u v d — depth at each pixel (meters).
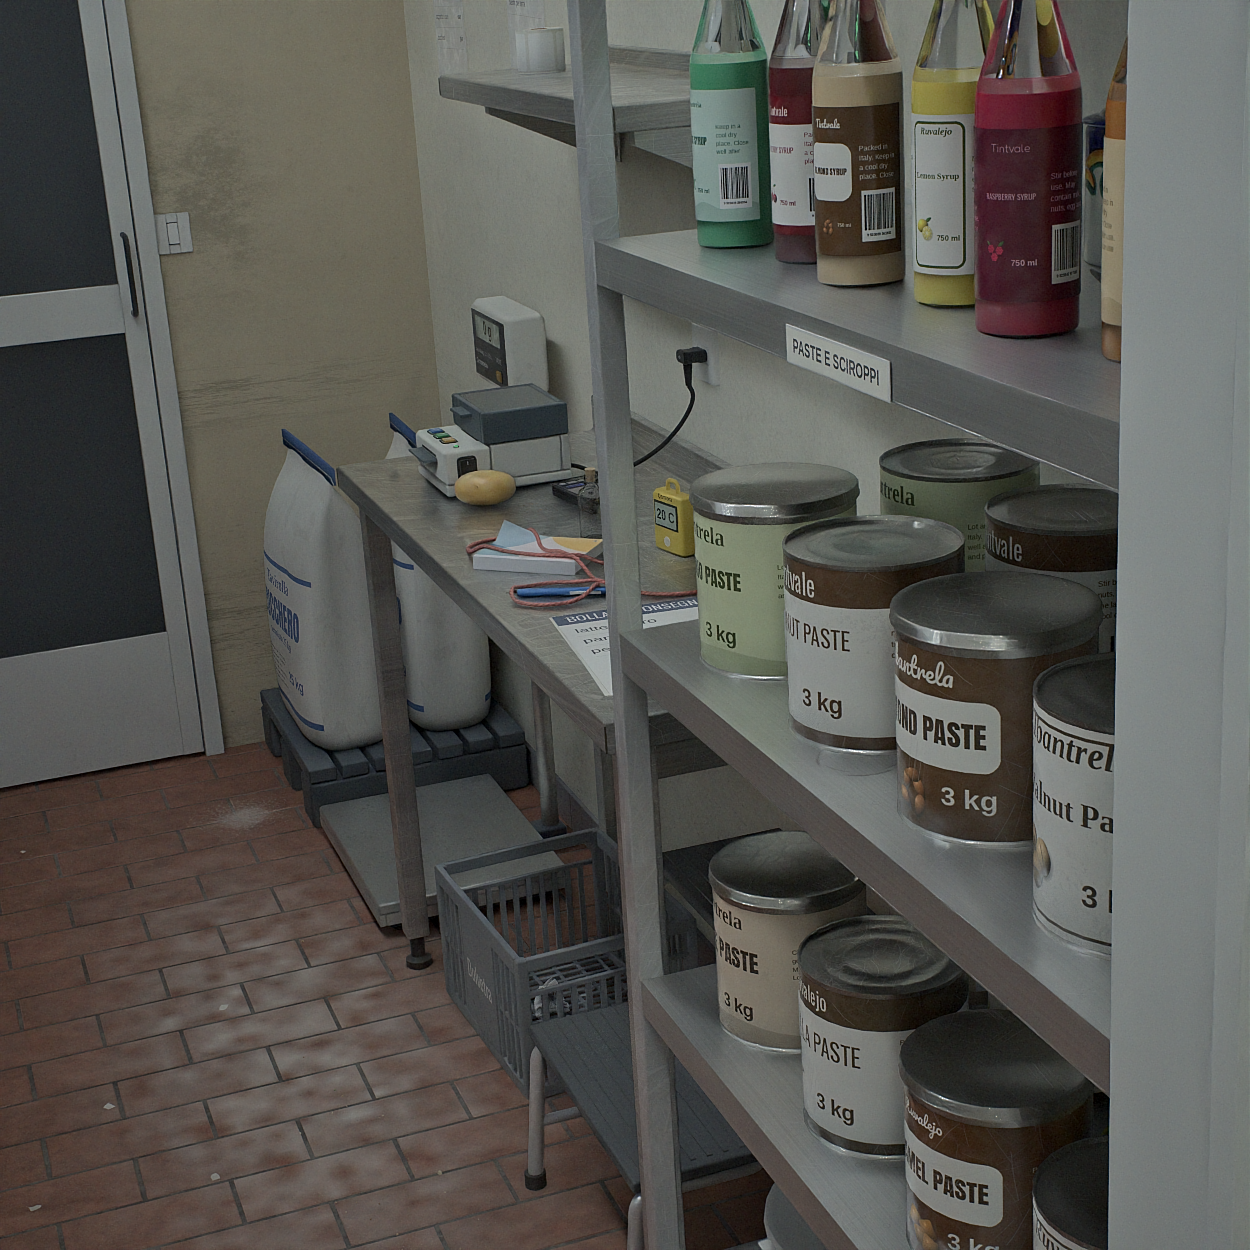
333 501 4.118
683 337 3.157
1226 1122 0.934
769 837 2.183
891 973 1.902
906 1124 1.754
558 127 3.236
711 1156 2.593
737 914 2.076
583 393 3.662
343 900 3.916
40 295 4.256
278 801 4.386
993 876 1.551
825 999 1.887
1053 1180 1.582
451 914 3.433
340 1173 3.052
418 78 4.358
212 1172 3.076
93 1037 3.479
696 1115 2.680
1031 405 1.283
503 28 3.751
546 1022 2.933
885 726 1.775
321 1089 3.277
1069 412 1.243
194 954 3.743
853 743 1.786
